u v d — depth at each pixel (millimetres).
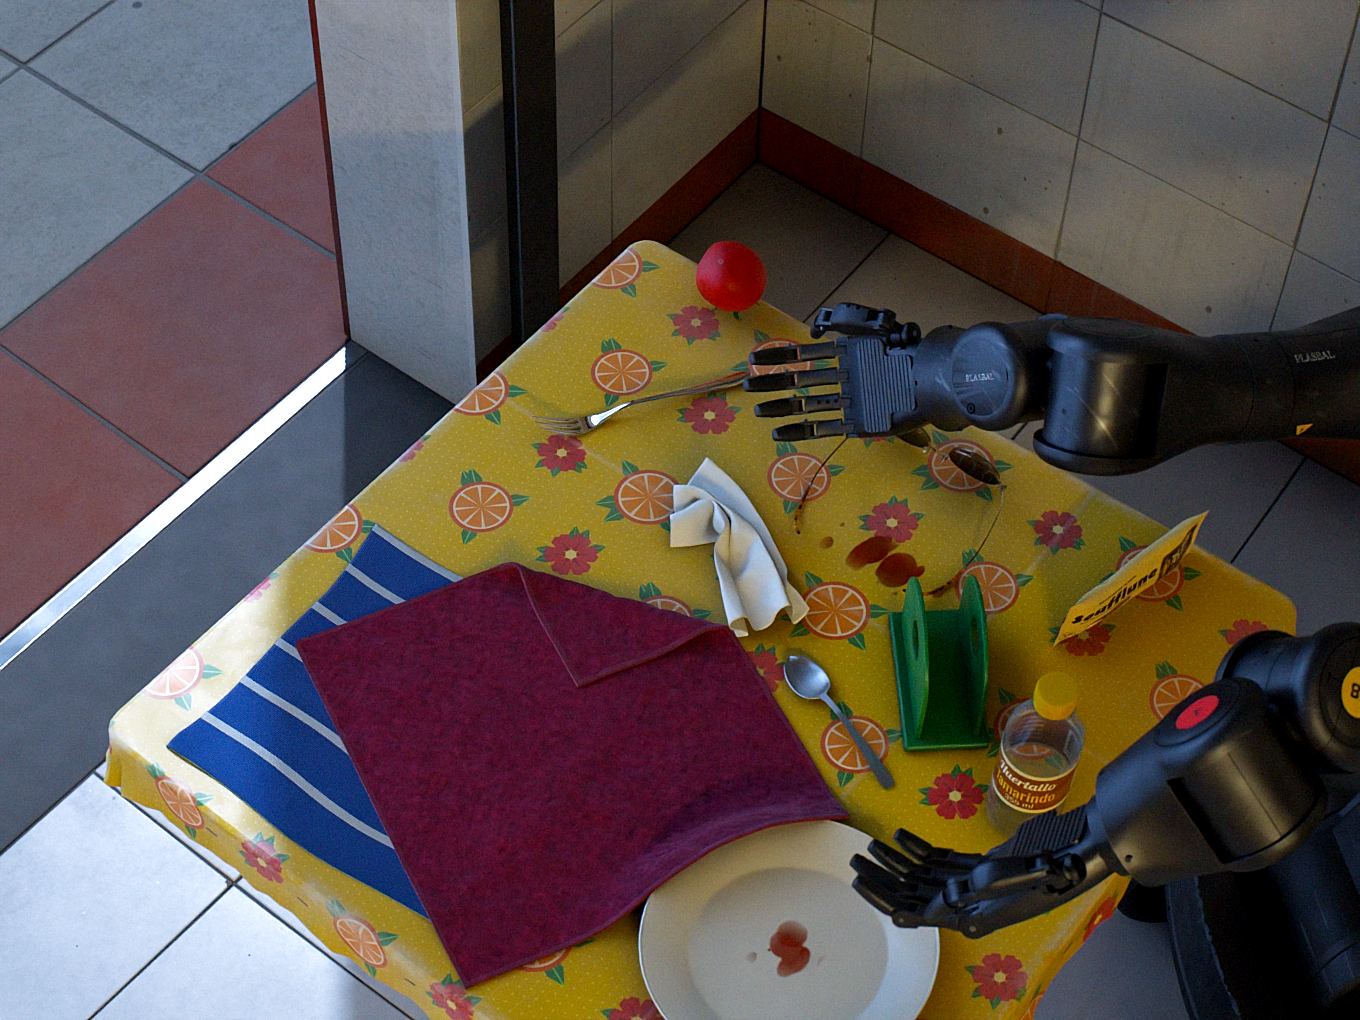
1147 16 2692
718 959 1672
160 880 2582
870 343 1784
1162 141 2785
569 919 1707
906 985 1636
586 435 2041
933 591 1894
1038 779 1661
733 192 3299
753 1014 1638
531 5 2524
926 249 3203
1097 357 1576
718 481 1972
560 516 1981
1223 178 2748
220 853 1819
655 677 1856
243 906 2554
